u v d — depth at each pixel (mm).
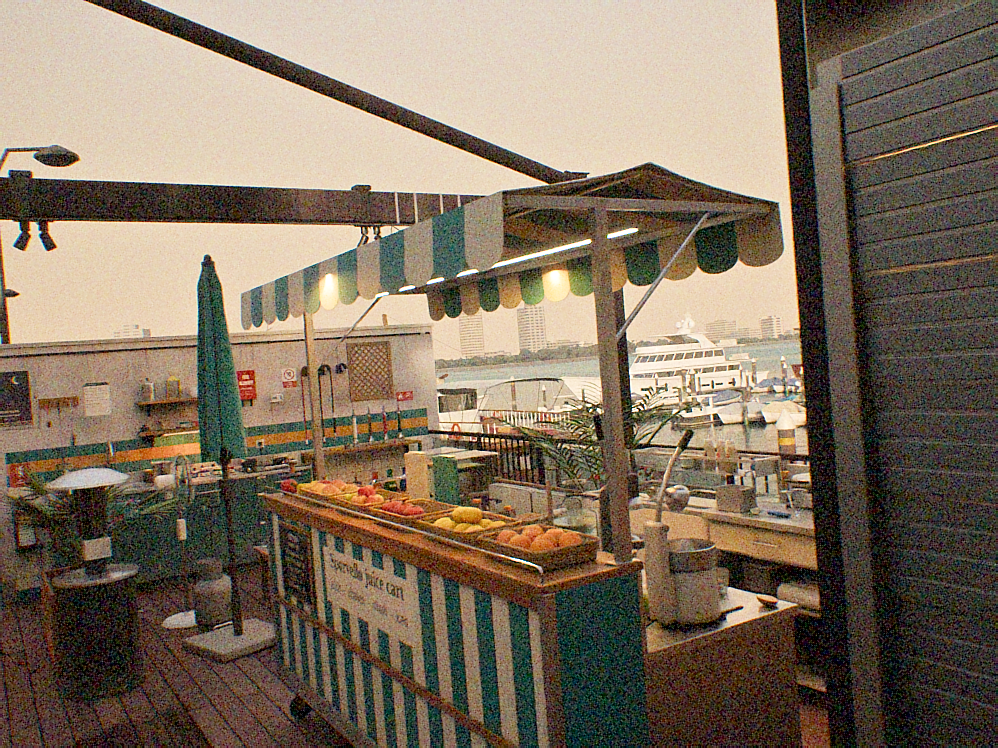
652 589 2718
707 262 3144
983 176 1257
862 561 1458
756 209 2807
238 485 7897
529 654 2407
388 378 9366
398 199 5800
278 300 3936
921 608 1430
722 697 2672
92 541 5108
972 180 1271
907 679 1466
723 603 2881
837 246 1454
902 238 1375
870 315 1440
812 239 1493
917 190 1344
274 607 4506
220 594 6112
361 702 3549
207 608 6089
